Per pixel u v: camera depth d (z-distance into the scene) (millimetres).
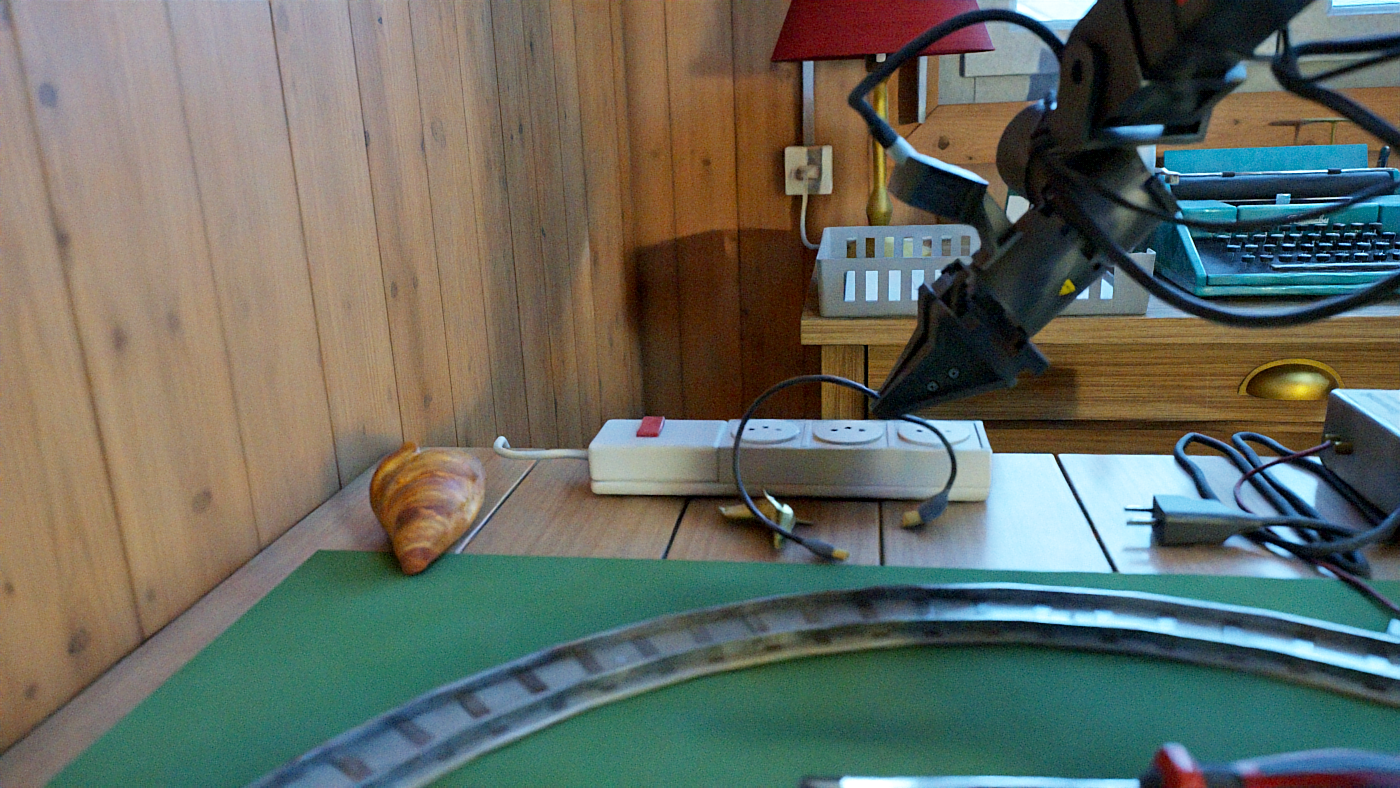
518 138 1188
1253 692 472
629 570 619
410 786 427
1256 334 1062
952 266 632
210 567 627
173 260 593
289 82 713
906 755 439
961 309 617
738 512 678
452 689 485
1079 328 1086
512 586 605
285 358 709
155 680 526
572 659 517
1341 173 1277
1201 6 470
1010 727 455
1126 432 1725
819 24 1315
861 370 1180
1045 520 669
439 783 434
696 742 453
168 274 588
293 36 718
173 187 592
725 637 531
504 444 847
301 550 672
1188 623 526
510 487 765
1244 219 1208
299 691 506
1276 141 1587
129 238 557
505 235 1146
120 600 552
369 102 828
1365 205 1185
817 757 440
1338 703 462
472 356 1049
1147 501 691
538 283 1263
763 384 1836
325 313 761
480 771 440
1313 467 728
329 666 528
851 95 577
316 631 563
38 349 497
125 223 554
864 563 620
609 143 1617
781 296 1787
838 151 1706
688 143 1738
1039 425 1167
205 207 623
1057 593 551
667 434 741
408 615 576
